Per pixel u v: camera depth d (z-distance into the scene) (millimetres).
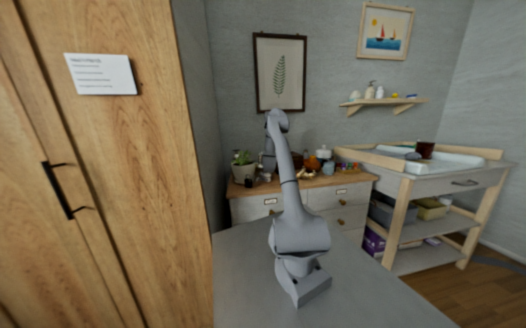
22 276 460
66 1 326
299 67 999
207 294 613
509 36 996
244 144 1076
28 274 462
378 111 1219
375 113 1218
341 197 762
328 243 240
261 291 257
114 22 350
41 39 334
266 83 985
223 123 1010
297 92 1040
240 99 990
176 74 394
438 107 1327
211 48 885
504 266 995
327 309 228
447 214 986
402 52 1113
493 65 1067
